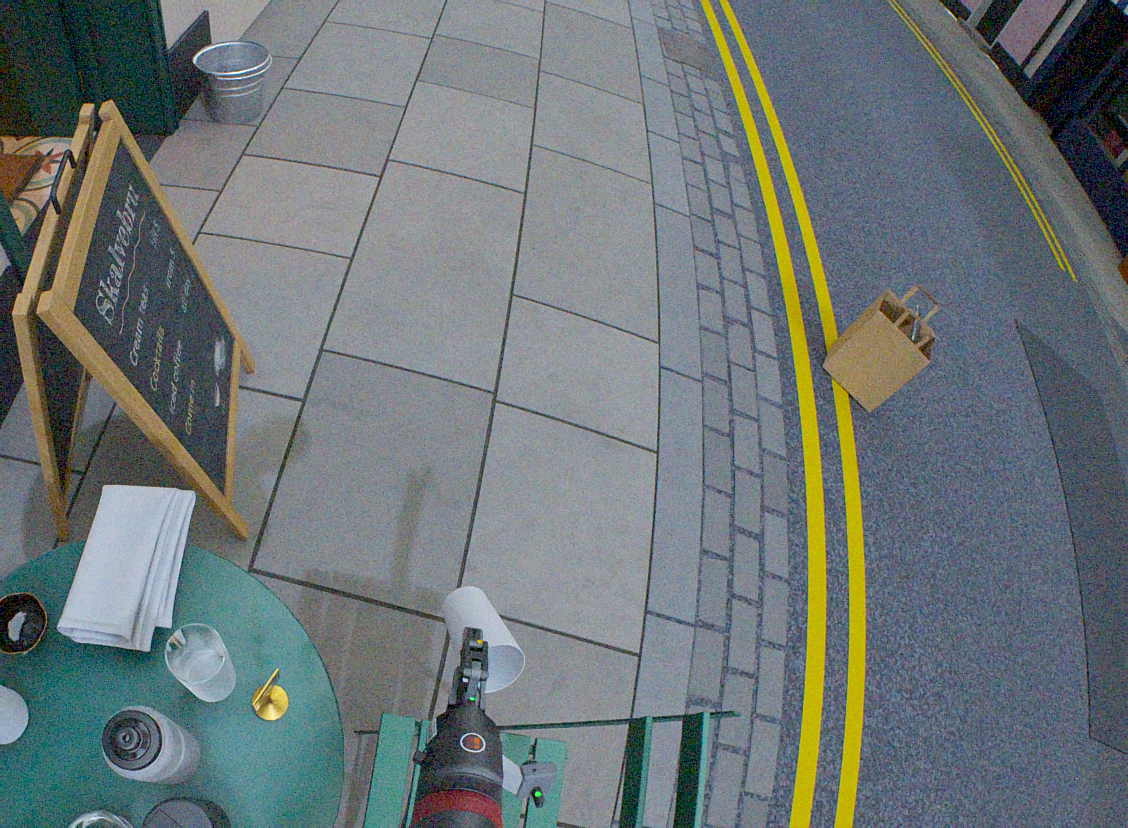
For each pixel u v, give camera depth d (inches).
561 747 43.93
